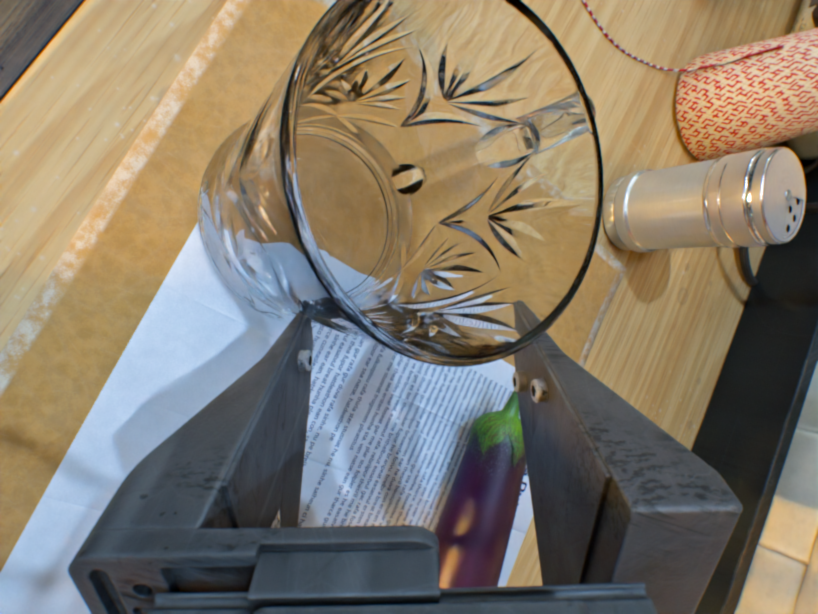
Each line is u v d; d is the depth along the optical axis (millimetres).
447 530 244
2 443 171
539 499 133
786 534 340
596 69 314
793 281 407
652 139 348
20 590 176
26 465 175
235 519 94
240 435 101
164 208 193
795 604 318
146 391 193
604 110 320
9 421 172
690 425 397
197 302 201
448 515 247
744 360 404
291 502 131
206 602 77
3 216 168
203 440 99
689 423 396
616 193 315
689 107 347
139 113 187
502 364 288
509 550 300
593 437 99
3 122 166
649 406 366
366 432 245
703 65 343
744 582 339
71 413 181
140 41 185
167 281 195
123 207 186
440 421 267
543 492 129
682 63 361
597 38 313
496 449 241
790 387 367
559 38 296
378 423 248
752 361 398
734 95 324
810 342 373
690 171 279
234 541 79
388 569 76
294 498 134
